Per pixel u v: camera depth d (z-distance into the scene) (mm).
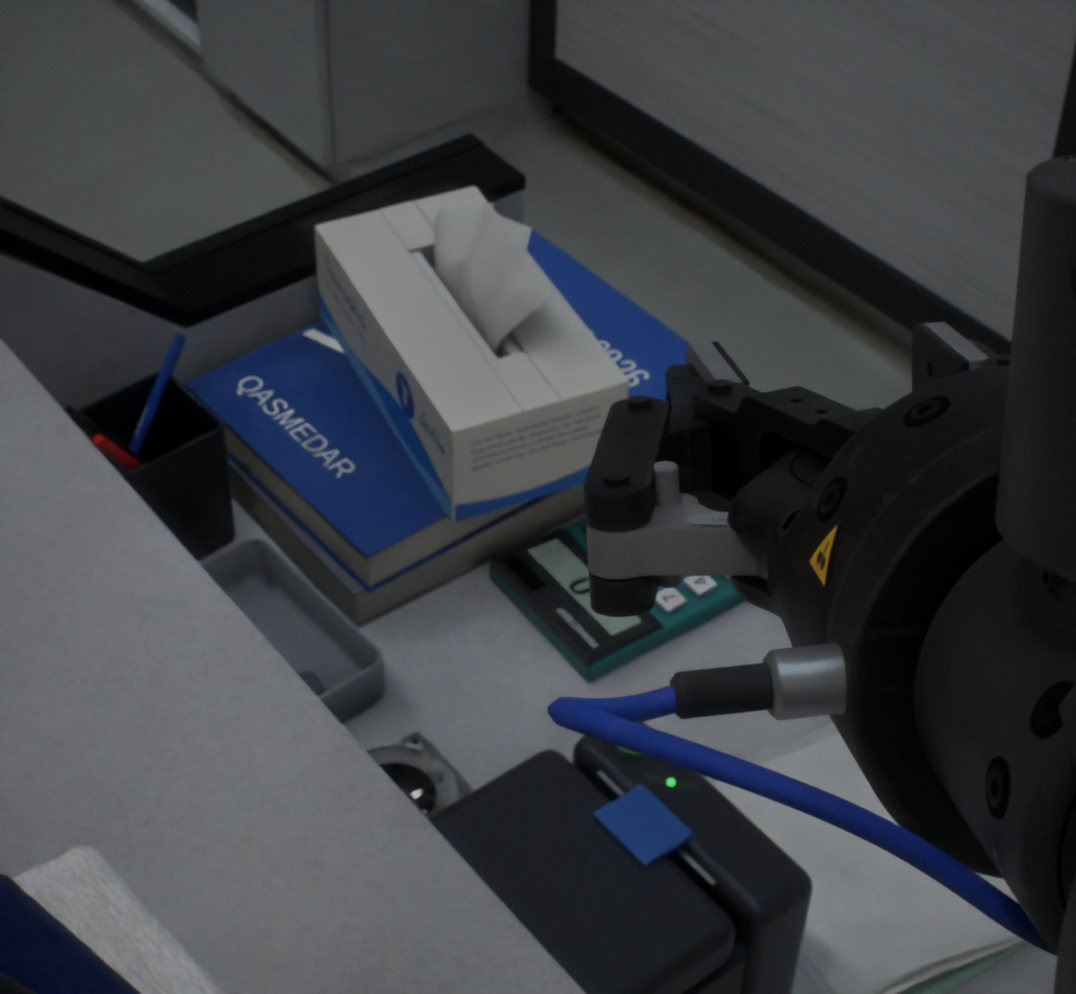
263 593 1286
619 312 1408
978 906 288
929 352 456
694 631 1272
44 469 911
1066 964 222
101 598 852
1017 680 270
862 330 2744
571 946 928
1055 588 267
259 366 1358
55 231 1299
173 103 3147
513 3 2928
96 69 3222
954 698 286
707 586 1273
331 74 2792
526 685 1236
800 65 2536
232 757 789
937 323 463
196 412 1282
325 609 1242
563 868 961
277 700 811
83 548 874
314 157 2892
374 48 2813
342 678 1233
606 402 1238
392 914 735
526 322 1276
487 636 1266
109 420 1289
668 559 368
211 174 2999
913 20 2349
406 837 761
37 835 758
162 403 1312
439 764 1144
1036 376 248
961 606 294
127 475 1226
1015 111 2287
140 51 3265
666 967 922
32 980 685
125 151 3044
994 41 2265
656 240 2891
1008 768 264
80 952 692
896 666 305
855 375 2672
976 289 2464
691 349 457
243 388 1341
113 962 703
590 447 1257
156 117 3116
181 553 873
